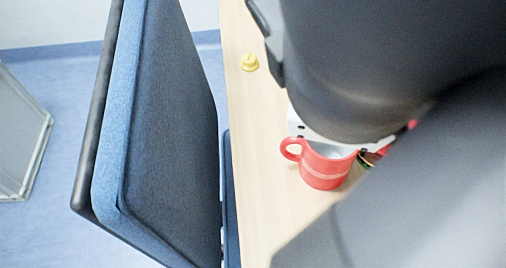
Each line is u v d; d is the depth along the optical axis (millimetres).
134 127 330
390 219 82
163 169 382
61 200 1333
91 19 1537
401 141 107
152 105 378
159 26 431
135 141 325
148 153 346
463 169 79
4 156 1231
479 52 85
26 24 1517
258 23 218
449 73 97
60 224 1284
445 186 79
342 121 162
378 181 96
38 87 1623
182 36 538
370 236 82
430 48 83
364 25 83
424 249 73
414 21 75
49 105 1568
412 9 72
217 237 616
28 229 1276
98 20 1546
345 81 115
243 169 545
